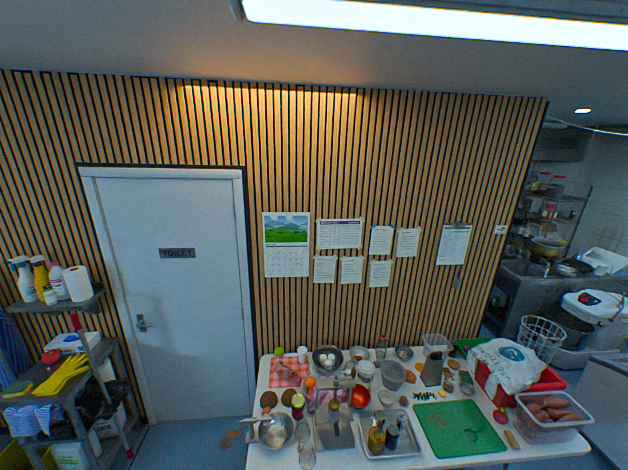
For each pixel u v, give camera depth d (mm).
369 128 1485
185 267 1669
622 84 1178
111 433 1836
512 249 4190
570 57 844
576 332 2551
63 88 1287
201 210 1554
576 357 2639
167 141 1416
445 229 1744
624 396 1783
